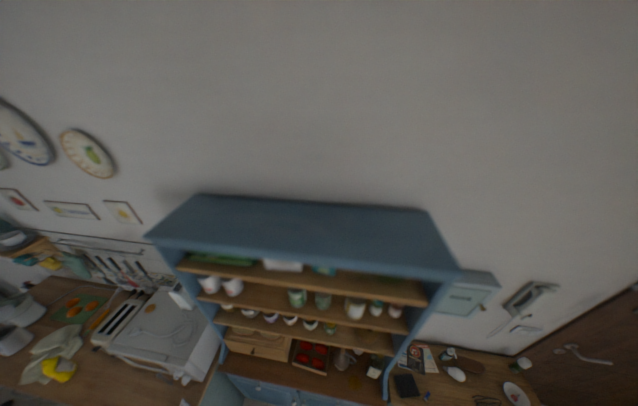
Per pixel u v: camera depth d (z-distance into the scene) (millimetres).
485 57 433
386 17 423
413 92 492
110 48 551
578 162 521
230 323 943
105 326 1126
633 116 449
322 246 542
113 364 1117
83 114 691
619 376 1095
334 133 584
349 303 695
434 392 1029
